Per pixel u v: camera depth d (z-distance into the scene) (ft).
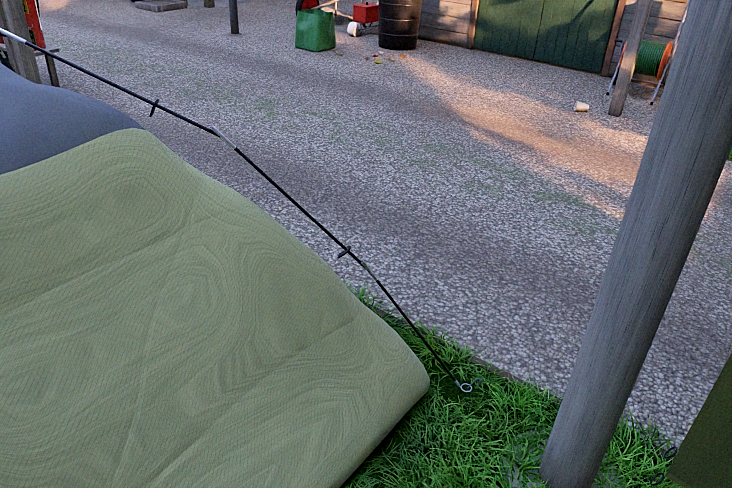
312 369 4.574
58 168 3.688
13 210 3.438
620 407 3.963
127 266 3.869
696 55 2.729
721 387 3.346
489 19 17.588
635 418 5.143
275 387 4.334
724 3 2.559
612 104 12.985
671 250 3.217
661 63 13.602
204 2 23.237
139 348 3.764
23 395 3.231
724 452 3.495
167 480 3.657
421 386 5.193
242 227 4.360
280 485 4.107
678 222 3.121
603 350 3.726
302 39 17.291
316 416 4.478
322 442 4.430
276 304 4.439
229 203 4.358
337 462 4.452
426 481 4.632
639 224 3.253
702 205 3.084
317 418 4.478
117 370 3.633
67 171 3.717
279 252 4.485
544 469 4.576
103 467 3.412
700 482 3.686
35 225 3.507
